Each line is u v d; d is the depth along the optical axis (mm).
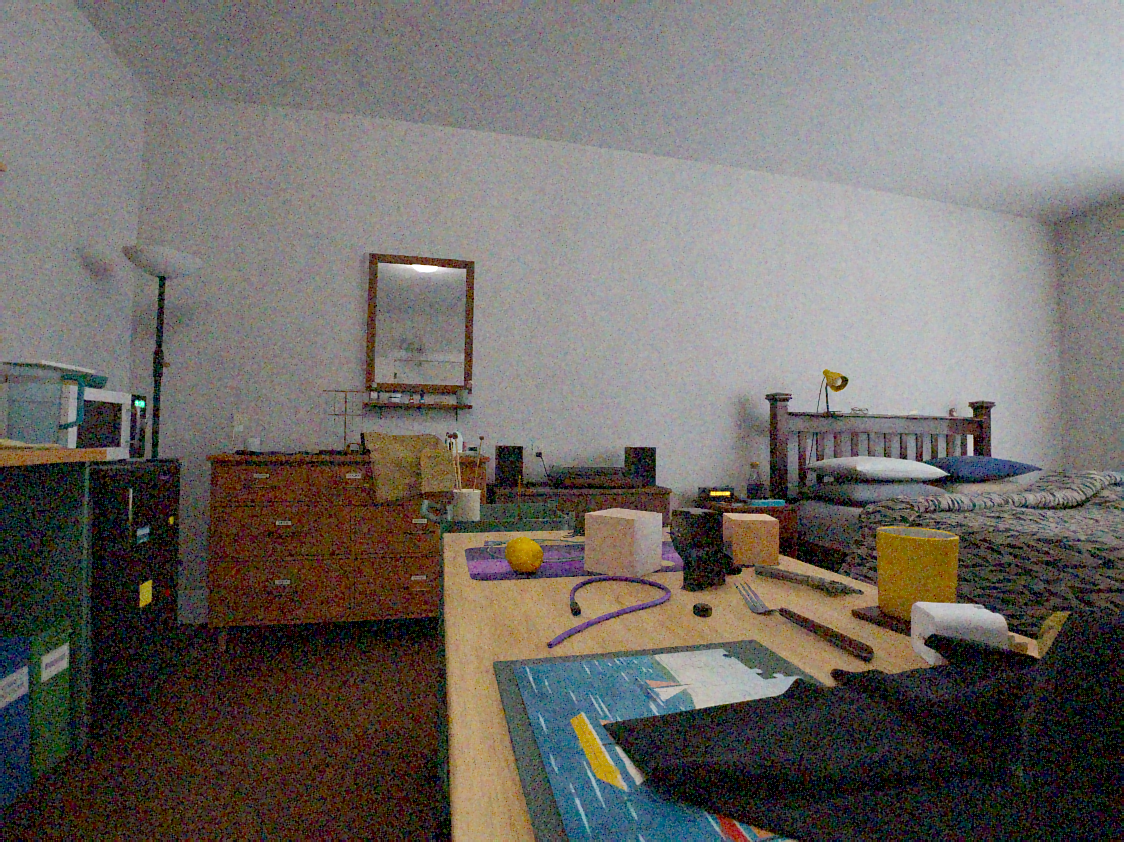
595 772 306
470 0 2018
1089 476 2519
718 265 3227
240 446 2607
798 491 3134
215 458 2151
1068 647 270
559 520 1219
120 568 1601
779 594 697
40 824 1157
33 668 1314
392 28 2162
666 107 2685
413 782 1388
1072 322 3774
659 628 568
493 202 2928
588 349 3025
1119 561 1501
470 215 2897
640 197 3125
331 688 1909
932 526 2137
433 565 2351
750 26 2123
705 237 3213
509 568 821
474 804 287
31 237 1843
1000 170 3179
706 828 260
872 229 3497
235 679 1952
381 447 2335
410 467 2319
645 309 3110
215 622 2149
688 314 3171
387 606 2302
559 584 739
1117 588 1482
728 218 3253
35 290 1875
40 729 1322
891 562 572
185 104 2589
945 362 3603
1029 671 334
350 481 2284
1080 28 2021
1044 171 3161
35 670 1317
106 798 1264
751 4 2010
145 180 2540
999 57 2221
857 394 3427
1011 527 1872
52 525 1459
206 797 1293
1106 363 3558
